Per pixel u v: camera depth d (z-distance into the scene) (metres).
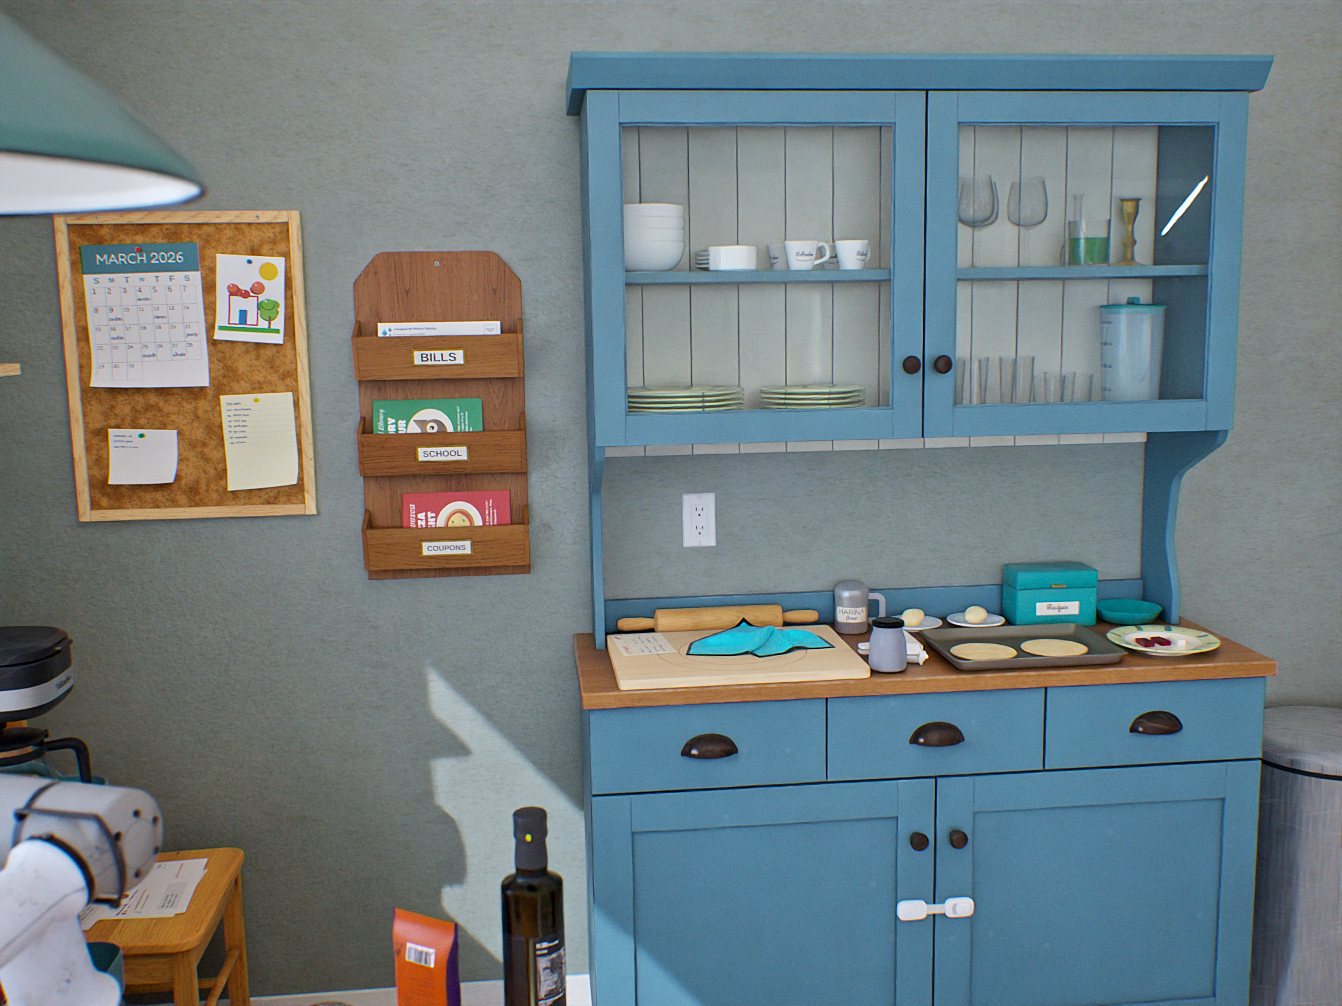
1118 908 2.494
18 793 0.947
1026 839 2.452
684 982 2.418
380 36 2.526
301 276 2.558
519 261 2.617
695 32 2.590
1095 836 2.467
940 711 2.388
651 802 2.352
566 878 2.815
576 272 2.632
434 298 2.597
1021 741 2.414
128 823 0.929
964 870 2.439
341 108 2.537
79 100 0.496
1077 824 2.459
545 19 2.555
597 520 2.583
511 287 2.610
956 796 2.415
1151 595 2.801
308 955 2.776
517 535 2.618
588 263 2.375
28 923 0.857
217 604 2.649
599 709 2.317
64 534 2.596
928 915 2.444
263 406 2.591
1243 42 2.714
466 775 2.757
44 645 1.943
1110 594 2.832
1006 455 2.787
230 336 2.550
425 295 2.594
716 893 2.400
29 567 2.597
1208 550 2.869
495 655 2.727
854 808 2.397
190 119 2.510
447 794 2.759
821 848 2.410
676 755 2.344
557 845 2.802
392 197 2.572
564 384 2.662
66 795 0.938
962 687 2.369
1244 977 2.537
